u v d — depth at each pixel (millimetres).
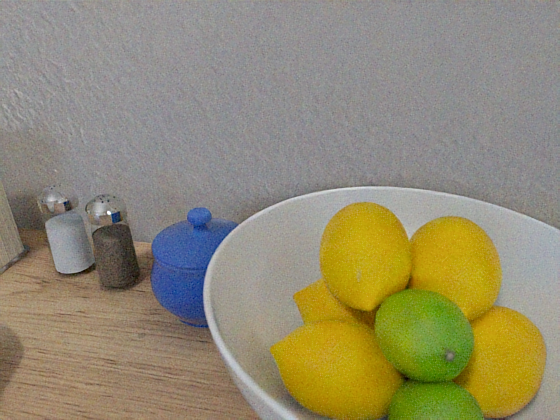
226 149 415
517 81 335
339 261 250
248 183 427
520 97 340
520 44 323
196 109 401
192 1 356
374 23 337
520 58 327
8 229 427
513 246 322
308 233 351
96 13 377
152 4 364
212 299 239
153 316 367
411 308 219
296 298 310
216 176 431
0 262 420
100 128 432
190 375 312
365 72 355
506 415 243
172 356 328
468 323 219
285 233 338
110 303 382
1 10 394
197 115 404
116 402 292
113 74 402
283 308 321
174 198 454
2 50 413
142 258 445
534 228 309
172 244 330
